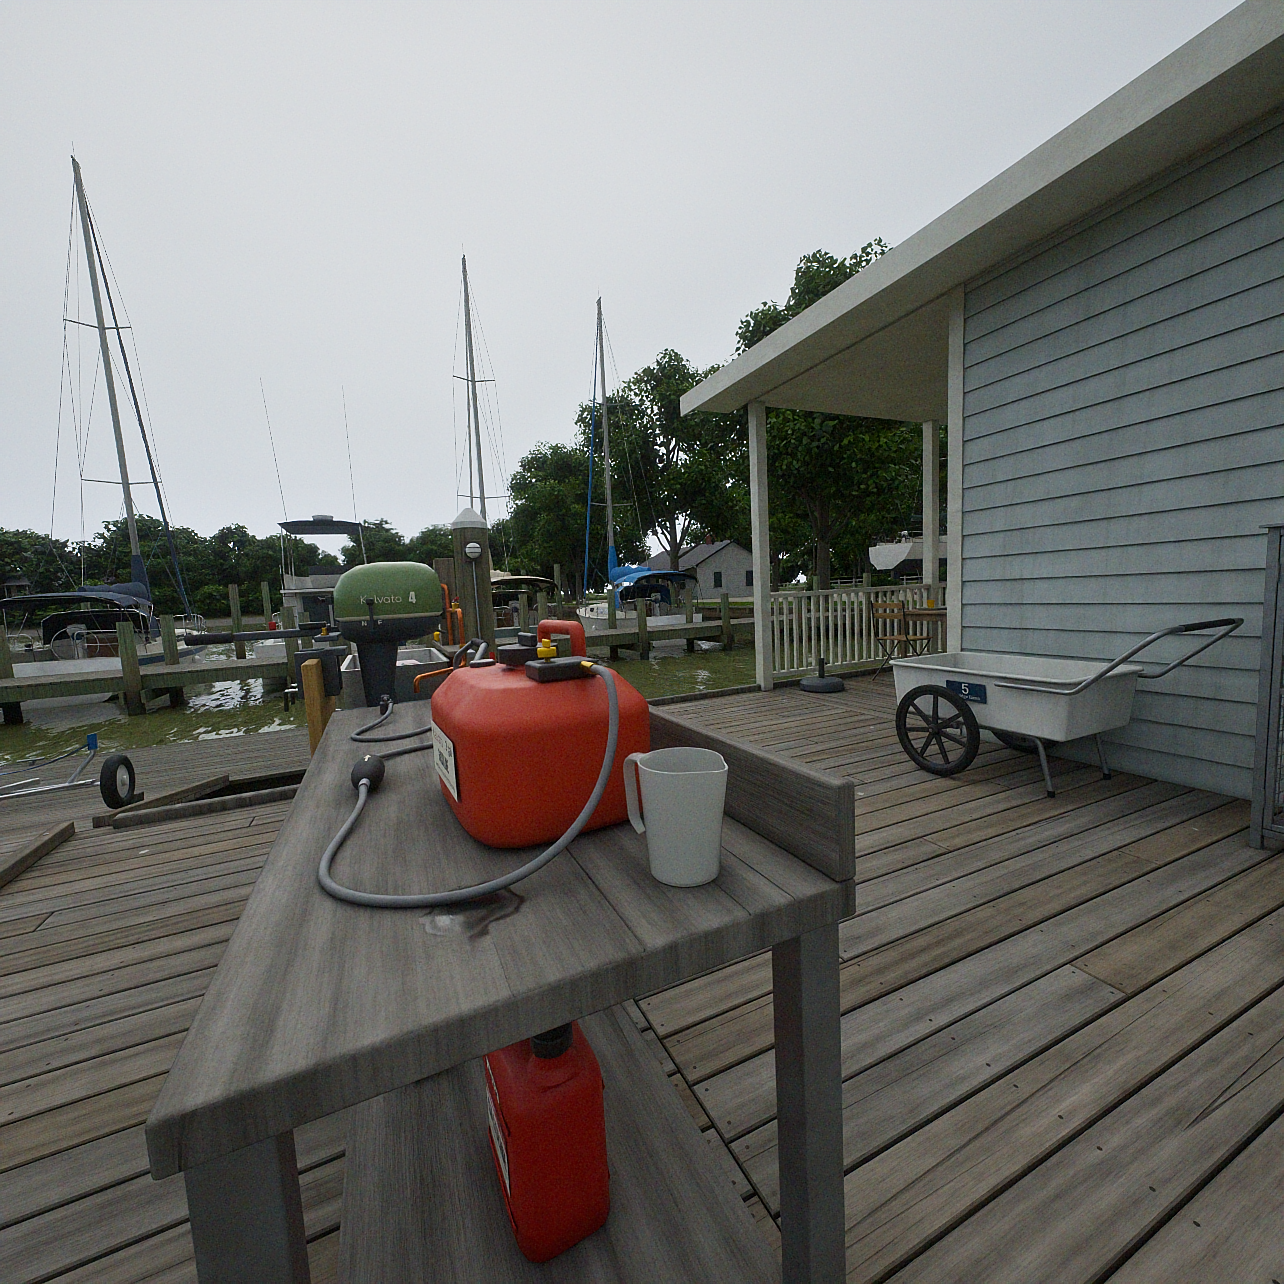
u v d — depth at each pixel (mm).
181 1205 1058
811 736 4003
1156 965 1548
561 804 659
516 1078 720
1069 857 2143
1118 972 1528
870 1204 994
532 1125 685
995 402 3437
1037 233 3083
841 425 22343
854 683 5963
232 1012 418
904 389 5439
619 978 454
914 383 5287
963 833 2387
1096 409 2980
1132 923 1734
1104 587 3014
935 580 6754
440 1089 963
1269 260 2383
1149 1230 944
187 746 6663
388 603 1888
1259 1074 1210
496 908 537
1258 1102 1148
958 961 1616
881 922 1798
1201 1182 1014
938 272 3417
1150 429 2784
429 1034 395
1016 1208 978
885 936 1727
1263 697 2090
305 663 1708
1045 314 3158
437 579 2000
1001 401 3404
